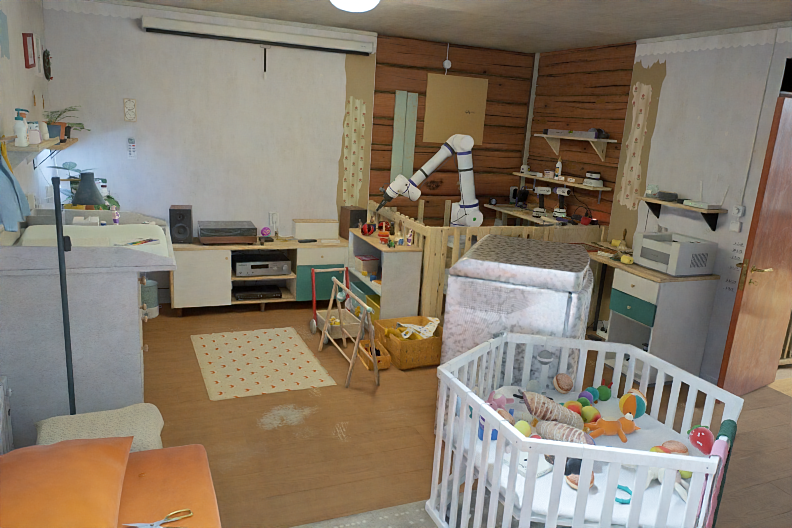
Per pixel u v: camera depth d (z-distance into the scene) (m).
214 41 4.562
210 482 1.922
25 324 2.472
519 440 1.768
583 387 3.826
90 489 1.599
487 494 2.639
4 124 2.858
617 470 1.748
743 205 3.731
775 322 3.872
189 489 1.856
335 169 5.175
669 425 2.424
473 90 5.519
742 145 3.723
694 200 3.970
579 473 1.781
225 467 2.719
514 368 2.851
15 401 2.531
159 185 4.666
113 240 2.906
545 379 2.687
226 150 4.792
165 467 1.959
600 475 2.012
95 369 2.623
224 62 4.626
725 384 3.668
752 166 3.667
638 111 4.495
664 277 3.722
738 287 3.535
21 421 2.560
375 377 3.633
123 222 3.361
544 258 2.932
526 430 2.151
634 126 4.536
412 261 4.254
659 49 4.293
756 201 3.412
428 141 5.473
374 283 4.476
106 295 2.565
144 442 2.182
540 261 2.860
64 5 4.144
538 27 4.232
